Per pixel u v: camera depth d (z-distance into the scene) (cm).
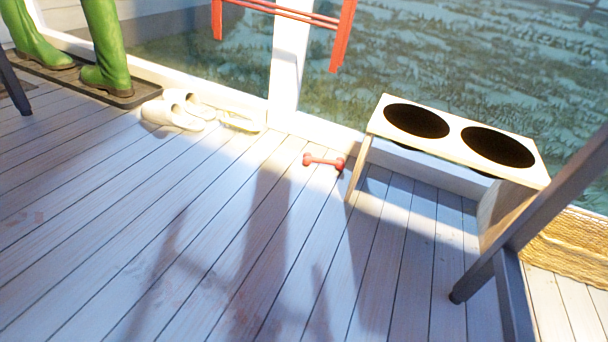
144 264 65.1
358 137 106.4
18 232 66.2
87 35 172.3
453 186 100.0
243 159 98.5
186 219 76.2
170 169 89.5
